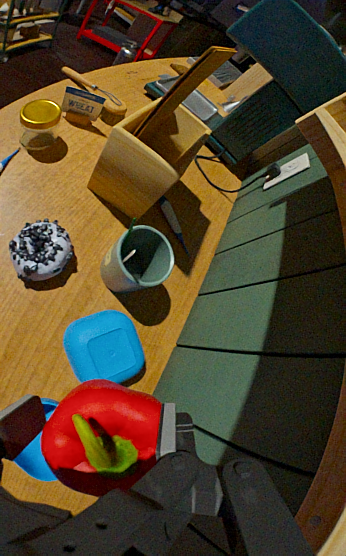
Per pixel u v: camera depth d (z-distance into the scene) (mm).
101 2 1770
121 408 89
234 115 380
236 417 168
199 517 110
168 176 227
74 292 262
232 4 1743
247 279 284
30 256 209
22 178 238
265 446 127
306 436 108
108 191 286
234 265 330
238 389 188
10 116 225
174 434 64
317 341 152
